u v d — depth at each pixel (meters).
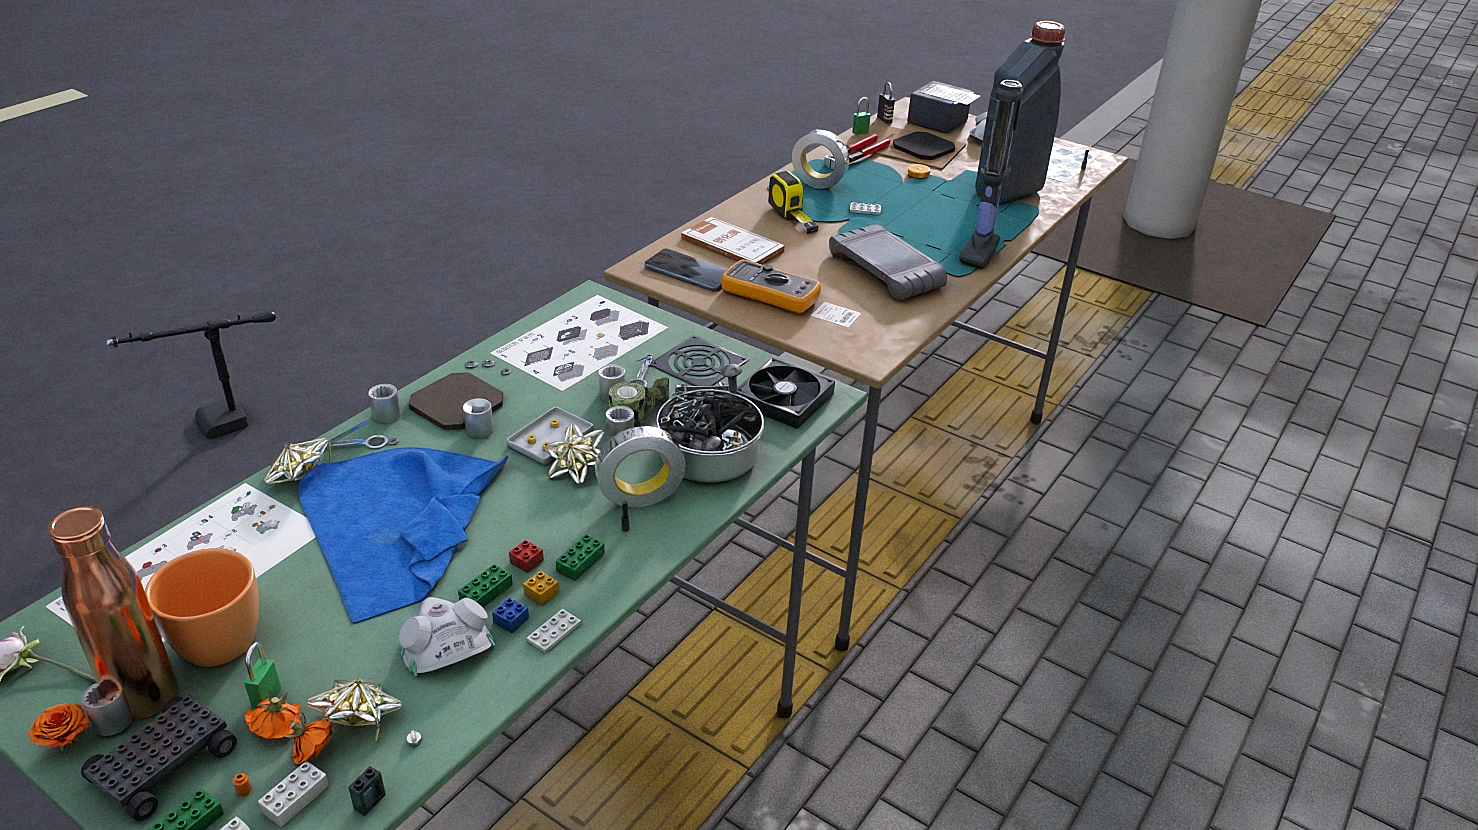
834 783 2.165
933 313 2.117
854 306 2.126
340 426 1.771
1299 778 2.212
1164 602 2.589
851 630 2.487
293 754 1.280
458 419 1.781
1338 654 2.482
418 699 1.352
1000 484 2.914
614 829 2.065
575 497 1.658
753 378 1.891
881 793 2.156
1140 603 2.585
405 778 1.263
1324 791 2.191
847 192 2.515
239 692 1.350
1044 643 2.474
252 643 1.299
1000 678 2.388
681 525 1.618
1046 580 2.631
